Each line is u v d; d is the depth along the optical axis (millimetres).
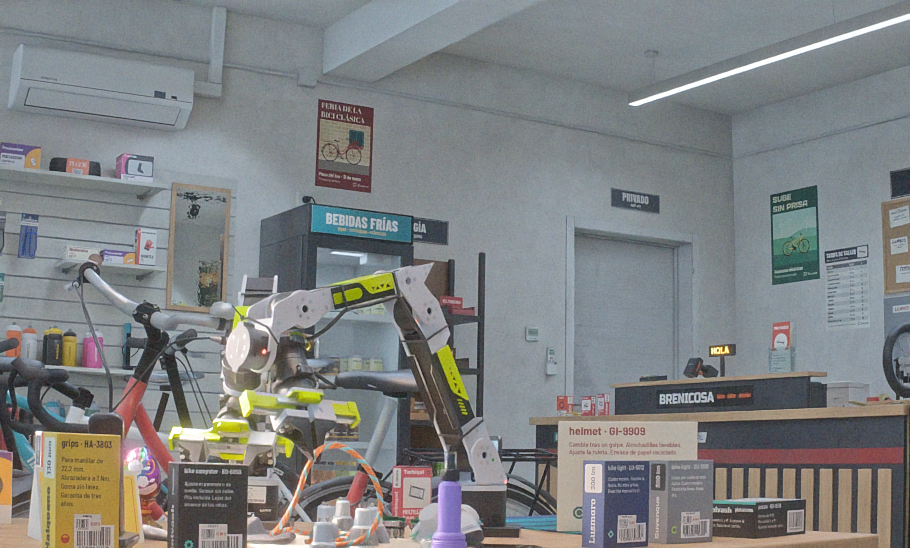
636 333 7925
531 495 3001
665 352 8038
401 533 1938
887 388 7041
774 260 7930
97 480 1433
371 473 1713
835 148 7553
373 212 6130
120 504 1578
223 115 6413
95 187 5927
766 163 8065
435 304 2020
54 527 1389
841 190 7486
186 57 6306
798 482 4863
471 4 5626
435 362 2011
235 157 6426
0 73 5794
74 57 5796
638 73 7495
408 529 2179
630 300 7927
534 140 7461
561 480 2137
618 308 7867
